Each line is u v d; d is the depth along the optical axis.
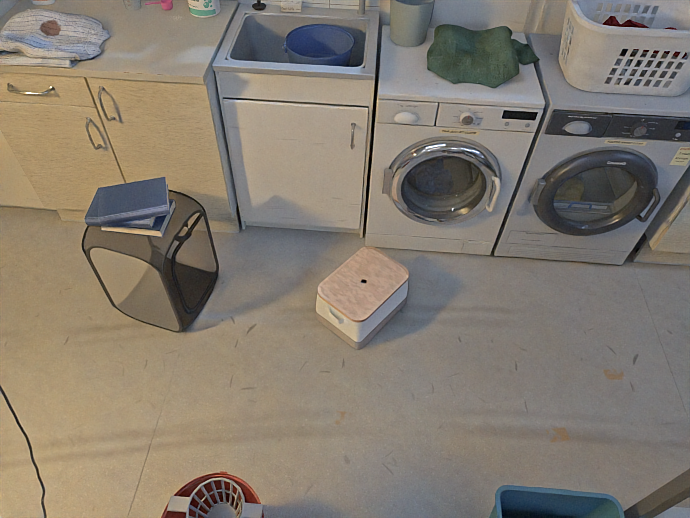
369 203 2.304
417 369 2.124
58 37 1.965
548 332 2.249
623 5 1.975
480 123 1.943
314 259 2.490
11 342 2.172
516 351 2.186
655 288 2.413
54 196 2.407
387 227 2.409
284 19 2.195
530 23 2.225
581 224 2.261
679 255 2.459
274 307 2.308
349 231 2.598
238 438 1.929
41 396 2.022
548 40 2.158
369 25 2.134
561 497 1.590
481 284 2.410
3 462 1.859
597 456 1.909
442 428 1.967
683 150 1.967
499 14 2.208
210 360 2.134
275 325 2.248
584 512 1.658
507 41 1.954
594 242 2.374
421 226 2.386
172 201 1.977
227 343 2.187
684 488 1.377
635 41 1.729
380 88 1.907
